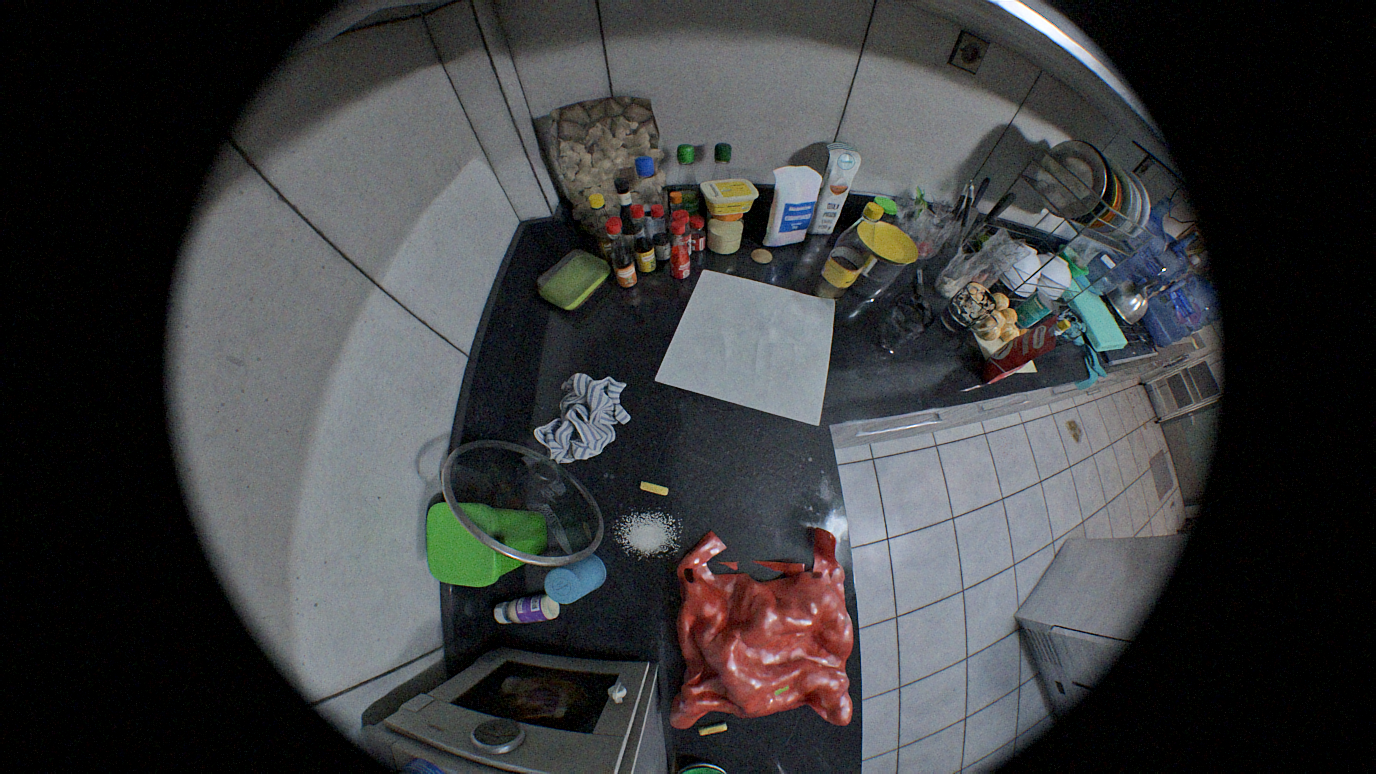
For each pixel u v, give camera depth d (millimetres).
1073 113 315
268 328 132
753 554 420
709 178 668
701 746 255
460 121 358
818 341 597
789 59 393
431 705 144
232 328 98
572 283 628
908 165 599
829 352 585
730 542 430
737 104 490
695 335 604
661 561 416
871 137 541
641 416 529
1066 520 964
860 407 532
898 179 644
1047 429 1236
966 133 477
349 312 226
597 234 627
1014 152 485
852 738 243
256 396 119
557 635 349
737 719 282
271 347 136
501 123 403
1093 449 1134
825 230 743
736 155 609
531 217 626
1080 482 1051
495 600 367
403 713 116
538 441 505
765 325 615
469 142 397
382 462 256
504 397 532
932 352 587
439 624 255
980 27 201
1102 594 476
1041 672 560
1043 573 854
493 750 110
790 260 707
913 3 223
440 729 116
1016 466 1155
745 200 565
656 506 458
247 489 97
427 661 206
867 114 487
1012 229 726
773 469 484
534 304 649
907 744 550
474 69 296
